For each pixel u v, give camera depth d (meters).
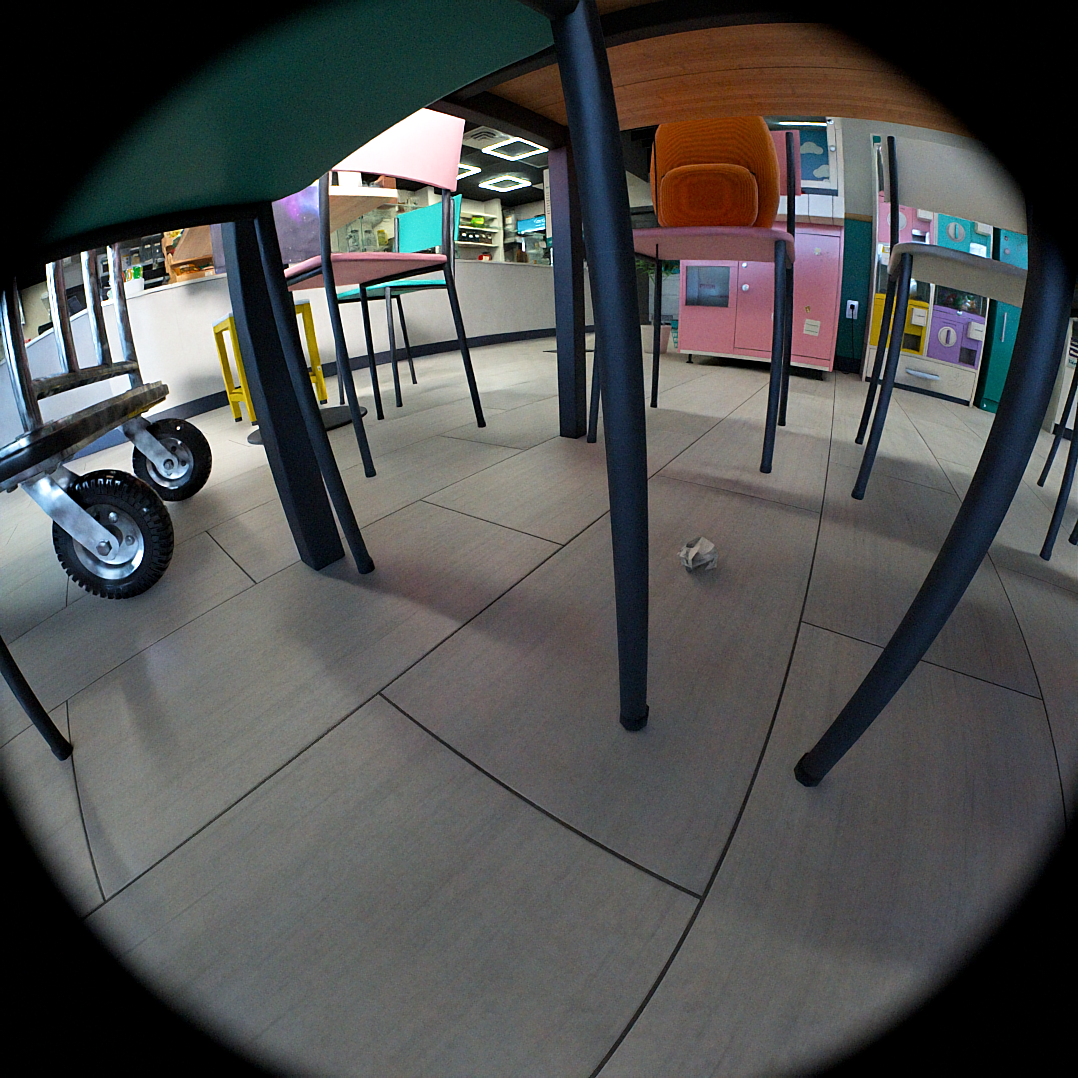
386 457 0.956
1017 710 0.255
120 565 0.466
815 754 0.243
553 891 0.215
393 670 0.383
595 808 0.263
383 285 1.298
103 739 0.277
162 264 3.173
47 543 0.701
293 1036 0.120
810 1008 0.128
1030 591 0.394
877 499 0.661
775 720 0.311
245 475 0.943
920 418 1.282
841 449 0.908
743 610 0.433
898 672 0.175
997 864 0.154
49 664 0.352
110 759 0.261
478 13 0.096
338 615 0.457
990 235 1.172
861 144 1.559
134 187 0.149
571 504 0.679
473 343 3.956
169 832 0.218
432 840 0.245
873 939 0.151
